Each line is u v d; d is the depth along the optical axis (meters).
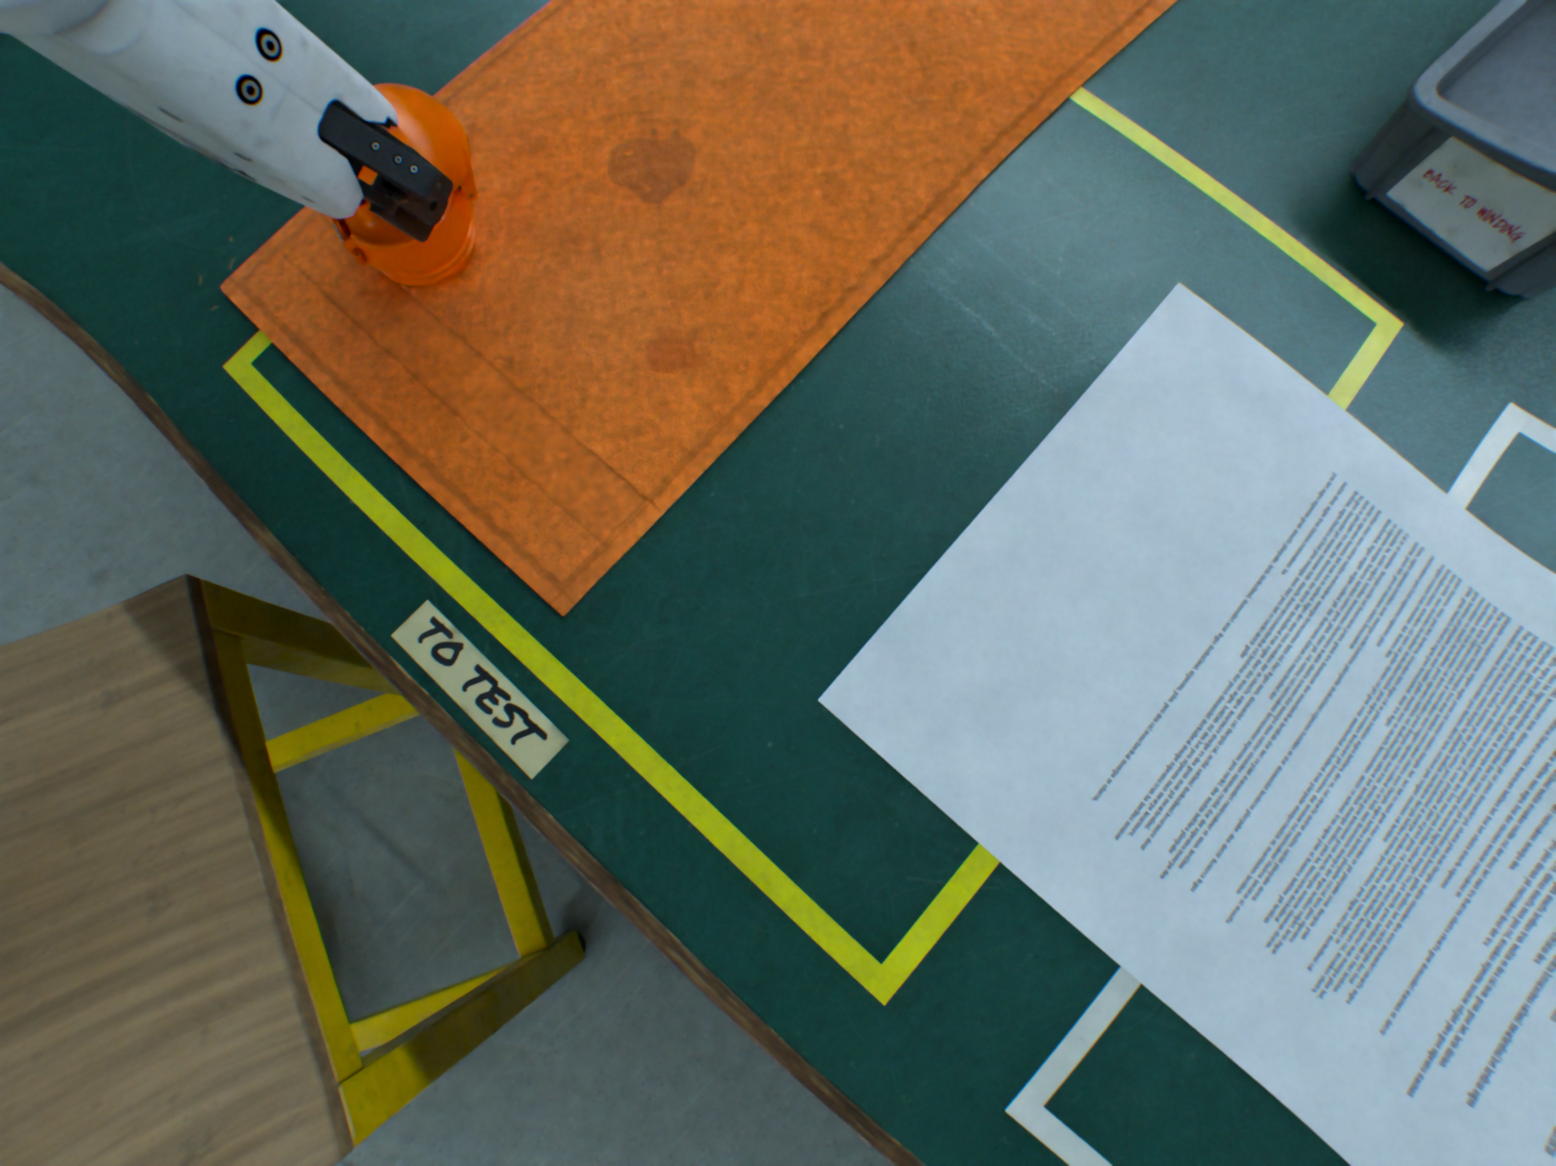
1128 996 0.366
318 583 0.414
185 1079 0.478
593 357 0.438
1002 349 0.440
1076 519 0.417
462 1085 1.030
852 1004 0.367
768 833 0.384
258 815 0.532
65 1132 0.475
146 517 1.212
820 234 0.454
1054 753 0.390
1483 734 0.389
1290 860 0.378
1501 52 0.479
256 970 0.491
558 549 0.414
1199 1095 0.355
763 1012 0.366
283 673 1.156
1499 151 0.396
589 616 0.408
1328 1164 0.349
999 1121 0.354
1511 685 0.395
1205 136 0.471
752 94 0.476
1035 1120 0.354
